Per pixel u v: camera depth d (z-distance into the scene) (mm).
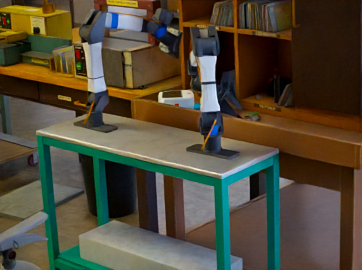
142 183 4287
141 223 4359
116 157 3555
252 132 3568
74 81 4395
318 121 3712
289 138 3454
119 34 4501
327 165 3464
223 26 3937
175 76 4393
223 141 3582
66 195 5251
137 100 3954
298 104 3731
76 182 5508
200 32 3475
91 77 3765
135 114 3984
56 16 4788
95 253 3877
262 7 3777
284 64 4097
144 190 4289
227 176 3256
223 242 3300
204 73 3400
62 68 4515
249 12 3832
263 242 4108
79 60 4376
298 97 3721
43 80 4547
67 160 5902
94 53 3735
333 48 3551
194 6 4113
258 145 3515
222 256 3319
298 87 3709
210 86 3404
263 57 4035
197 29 3442
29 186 5417
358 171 3400
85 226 4863
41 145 3831
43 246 4638
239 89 3950
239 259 3626
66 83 4433
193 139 3623
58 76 4507
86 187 4974
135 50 4148
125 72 4185
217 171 3262
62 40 4685
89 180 4923
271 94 3969
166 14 3891
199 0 4130
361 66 3491
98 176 4108
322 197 4585
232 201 5107
